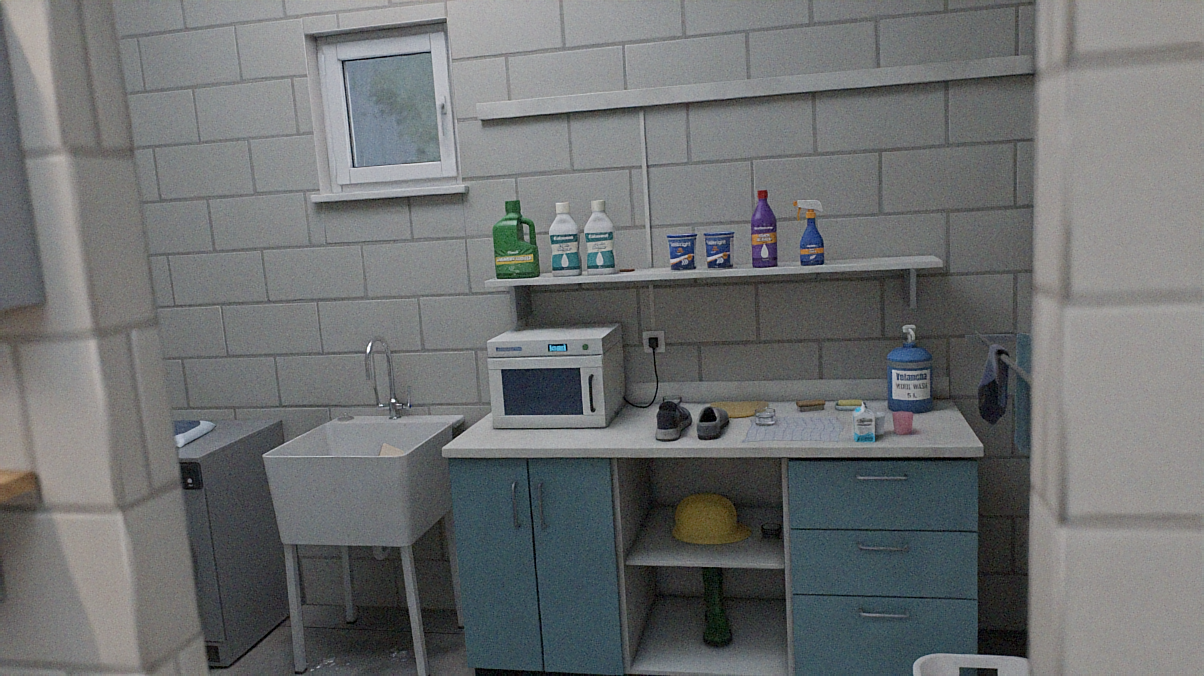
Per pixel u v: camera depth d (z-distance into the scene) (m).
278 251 3.824
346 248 3.757
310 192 3.749
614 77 3.415
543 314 3.630
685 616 3.511
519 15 3.449
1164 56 0.846
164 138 3.845
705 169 3.403
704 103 3.364
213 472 3.488
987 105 3.166
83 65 1.132
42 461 1.187
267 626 3.804
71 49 1.114
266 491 3.824
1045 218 0.955
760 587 3.618
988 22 3.123
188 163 3.842
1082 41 0.856
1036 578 1.035
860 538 2.885
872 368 3.399
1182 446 0.898
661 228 3.475
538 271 3.421
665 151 3.422
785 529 2.951
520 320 3.654
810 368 3.447
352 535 3.308
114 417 1.166
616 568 3.077
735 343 3.491
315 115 3.712
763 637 3.309
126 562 1.184
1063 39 0.868
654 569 3.682
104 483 1.173
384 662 3.527
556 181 3.528
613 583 3.086
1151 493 0.911
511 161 3.551
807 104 3.290
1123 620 0.938
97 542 1.191
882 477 2.801
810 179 3.331
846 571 2.912
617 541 3.079
